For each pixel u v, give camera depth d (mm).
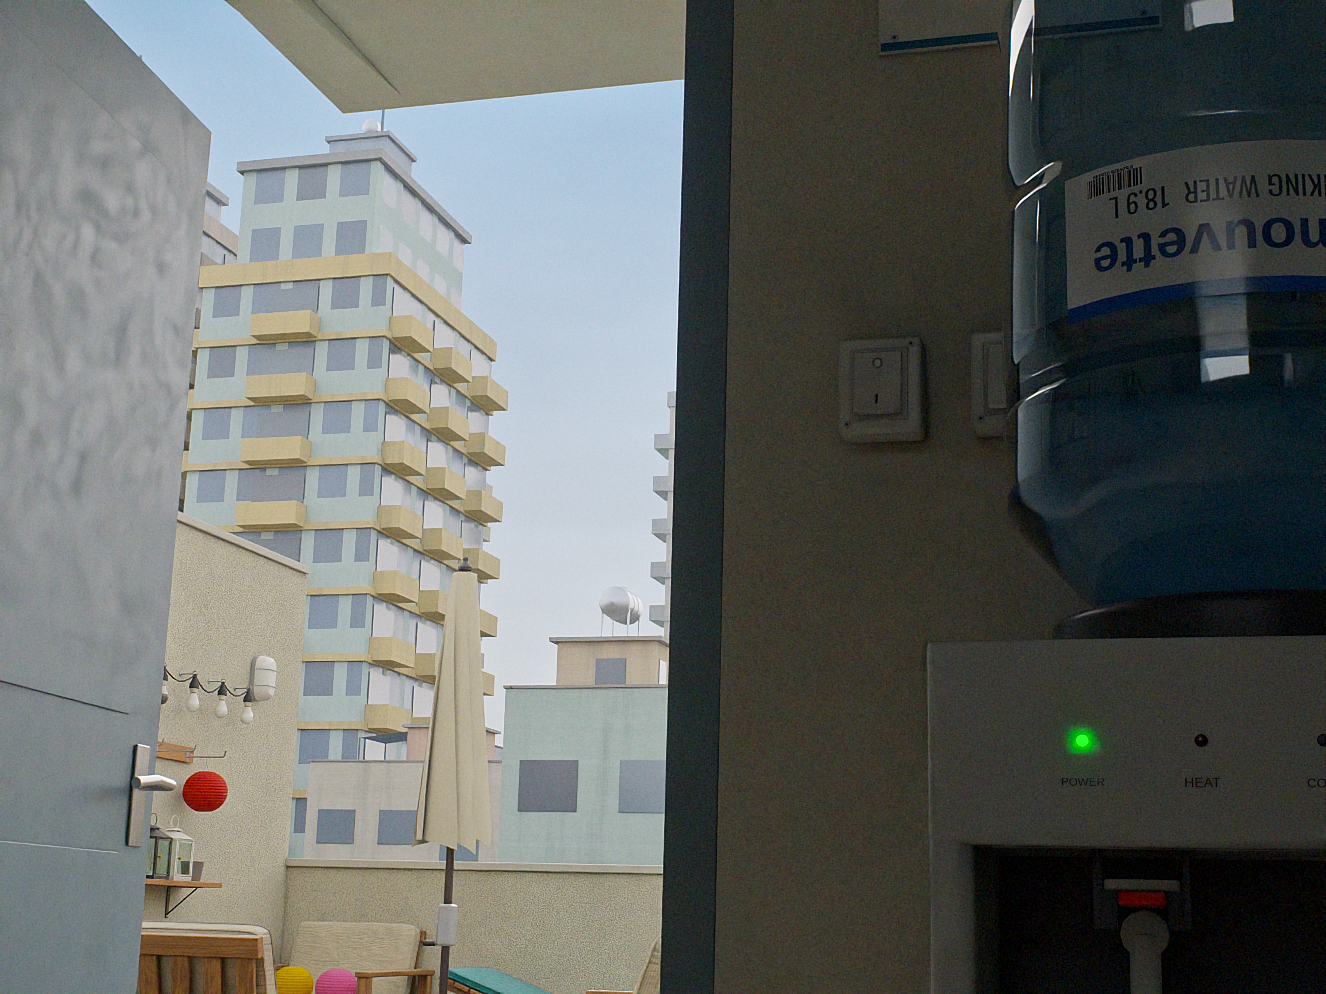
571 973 8813
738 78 1439
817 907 1279
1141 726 880
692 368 1395
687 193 1429
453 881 9077
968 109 1381
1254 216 950
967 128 1378
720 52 1448
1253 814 857
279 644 9336
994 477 1313
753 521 1355
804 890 1284
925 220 1371
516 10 4011
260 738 9109
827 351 1369
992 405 1285
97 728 2628
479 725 8274
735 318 1395
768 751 1313
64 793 2531
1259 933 964
